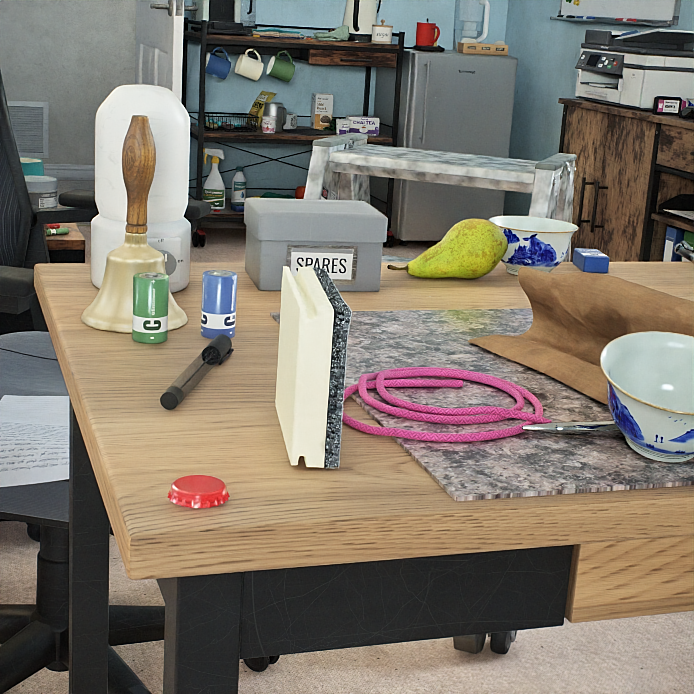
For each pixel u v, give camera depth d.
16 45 6.452
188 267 1.080
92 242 1.062
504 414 0.766
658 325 0.855
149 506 0.619
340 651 1.980
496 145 5.339
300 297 0.679
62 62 6.545
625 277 1.255
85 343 0.897
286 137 5.122
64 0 6.464
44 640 1.716
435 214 5.340
